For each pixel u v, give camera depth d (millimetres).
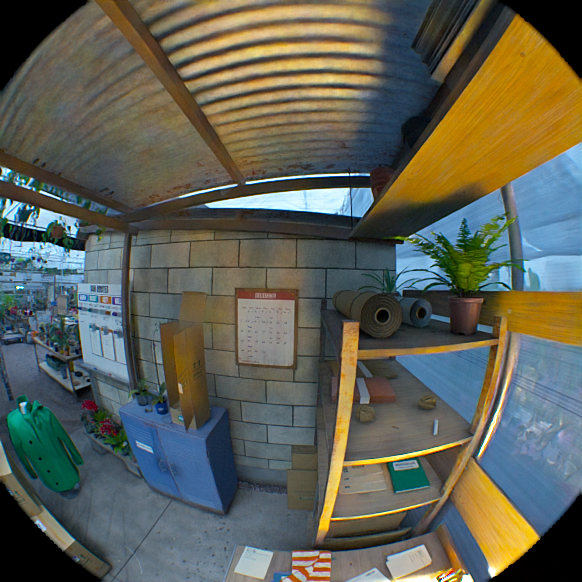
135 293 1566
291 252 1482
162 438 1047
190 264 1530
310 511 1089
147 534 549
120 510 654
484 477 319
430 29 124
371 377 948
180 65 382
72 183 734
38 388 1569
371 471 654
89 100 325
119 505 703
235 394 1501
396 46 339
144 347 1558
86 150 585
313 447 1250
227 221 1462
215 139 803
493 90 120
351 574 226
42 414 610
